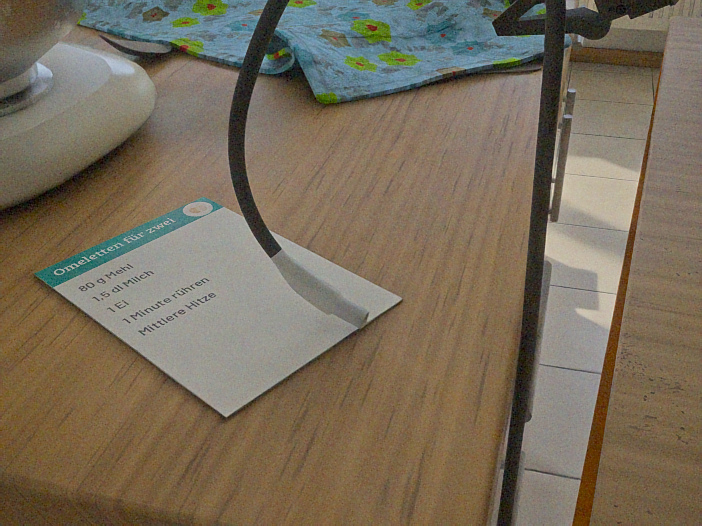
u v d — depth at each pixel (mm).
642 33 3138
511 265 405
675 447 312
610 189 2365
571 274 2005
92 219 451
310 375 339
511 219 442
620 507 289
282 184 481
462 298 382
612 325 931
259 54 312
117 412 323
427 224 439
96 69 546
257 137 537
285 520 277
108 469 298
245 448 305
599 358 1740
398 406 322
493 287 389
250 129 548
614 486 297
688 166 508
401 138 531
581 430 1564
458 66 623
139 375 341
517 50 651
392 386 332
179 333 362
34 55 471
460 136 532
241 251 418
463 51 657
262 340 357
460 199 462
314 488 289
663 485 297
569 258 2065
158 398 329
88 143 479
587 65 3218
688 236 439
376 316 370
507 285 390
